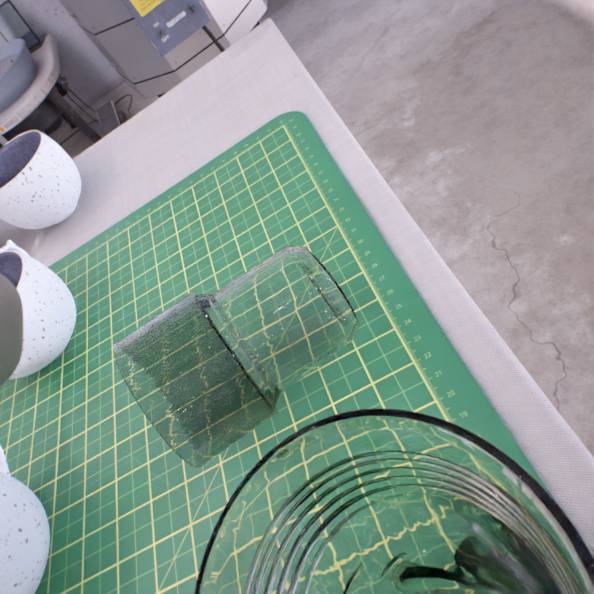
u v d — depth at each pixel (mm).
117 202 558
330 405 296
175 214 485
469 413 257
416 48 1925
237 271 399
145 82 2279
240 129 516
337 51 2183
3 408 448
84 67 3090
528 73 1586
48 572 331
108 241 517
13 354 75
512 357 266
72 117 2627
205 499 304
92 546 325
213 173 491
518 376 259
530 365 1122
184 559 290
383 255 337
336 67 2123
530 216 1318
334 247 362
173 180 526
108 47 2179
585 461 228
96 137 2726
